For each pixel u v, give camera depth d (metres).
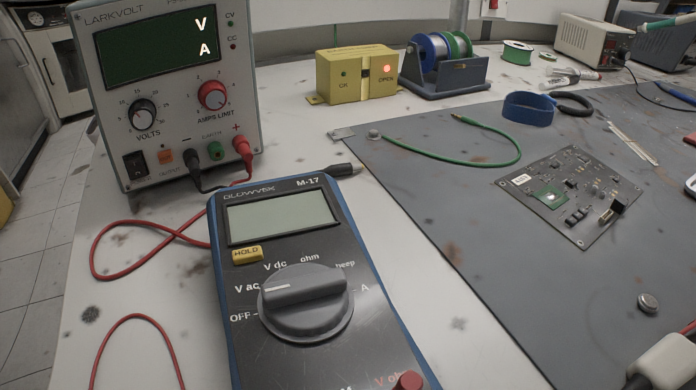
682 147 0.382
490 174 0.313
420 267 0.233
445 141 0.357
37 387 0.798
